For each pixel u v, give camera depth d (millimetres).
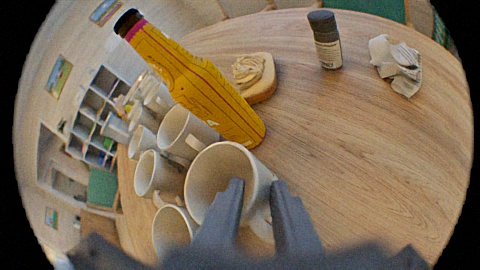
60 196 989
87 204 513
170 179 211
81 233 970
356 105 169
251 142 209
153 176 185
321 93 206
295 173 179
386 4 217
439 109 71
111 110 1554
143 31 81
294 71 252
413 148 99
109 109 1526
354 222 115
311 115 201
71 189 3457
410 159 98
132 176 417
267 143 219
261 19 443
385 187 110
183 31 1792
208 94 135
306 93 220
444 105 61
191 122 198
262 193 114
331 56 180
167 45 100
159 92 354
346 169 147
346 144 159
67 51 651
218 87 139
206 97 136
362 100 166
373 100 155
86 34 785
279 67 276
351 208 125
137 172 227
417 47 107
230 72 354
